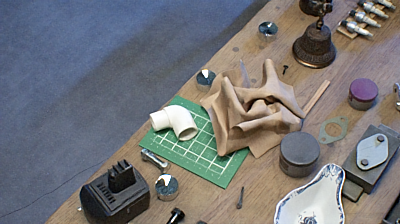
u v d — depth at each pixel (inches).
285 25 50.94
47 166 84.40
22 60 95.65
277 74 47.89
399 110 45.76
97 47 97.09
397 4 52.25
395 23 50.96
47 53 96.45
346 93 46.74
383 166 41.41
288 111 43.30
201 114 45.54
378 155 41.59
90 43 97.60
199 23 99.94
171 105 46.05
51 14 101.44
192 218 40.76
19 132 87.74
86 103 90.65
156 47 96.98
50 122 88.71
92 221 39.56
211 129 44.75
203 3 102.62
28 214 80.17
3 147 86.27
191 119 43.64
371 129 43.18
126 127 88.07
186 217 40.81
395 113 45.61
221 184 42.08
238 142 42.93
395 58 48.74
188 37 98.16
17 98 91.31
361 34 50.27
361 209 41.03
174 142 44.12
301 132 42.41
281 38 50.10
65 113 89.62
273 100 43.66
